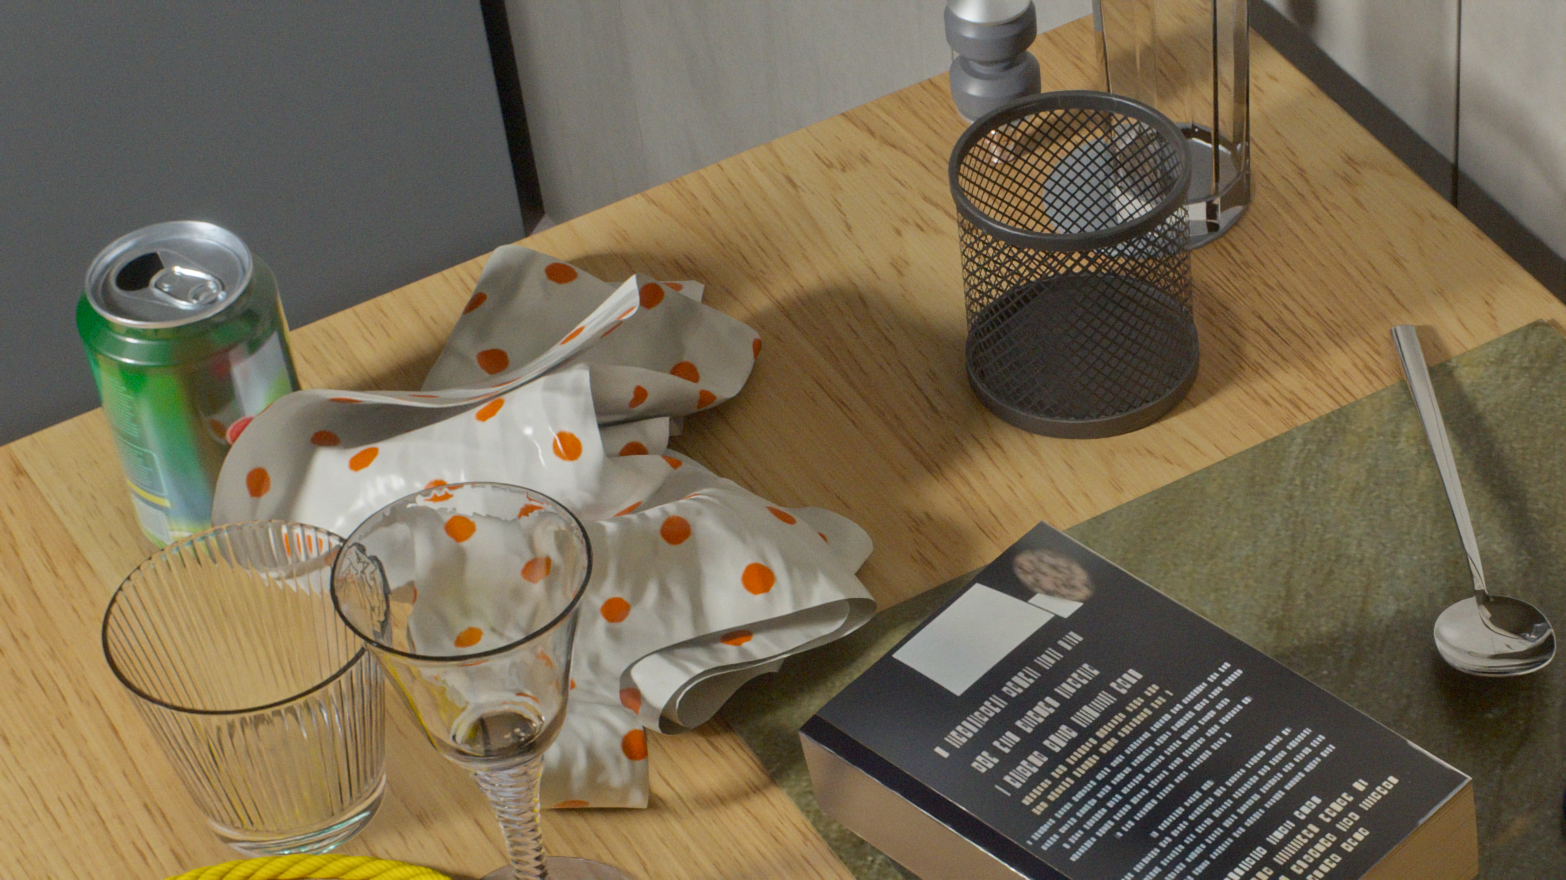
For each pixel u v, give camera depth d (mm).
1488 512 1442
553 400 1384
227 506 1399
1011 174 1587
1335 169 1580
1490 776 1355
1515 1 1502
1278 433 1478
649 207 1584
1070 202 1571
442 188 2630
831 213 1576
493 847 1357
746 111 2280
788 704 1393
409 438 1403
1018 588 1294
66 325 2543
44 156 2456
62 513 1479
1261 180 1578
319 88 2530
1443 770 1225
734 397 1505
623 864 1349
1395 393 1487
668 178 2452
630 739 1336
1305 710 1247
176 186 2520
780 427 1493
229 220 2558
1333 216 1561
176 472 1417
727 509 1387
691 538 1375
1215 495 1454
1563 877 1323
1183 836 1220
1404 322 1517
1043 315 1525
